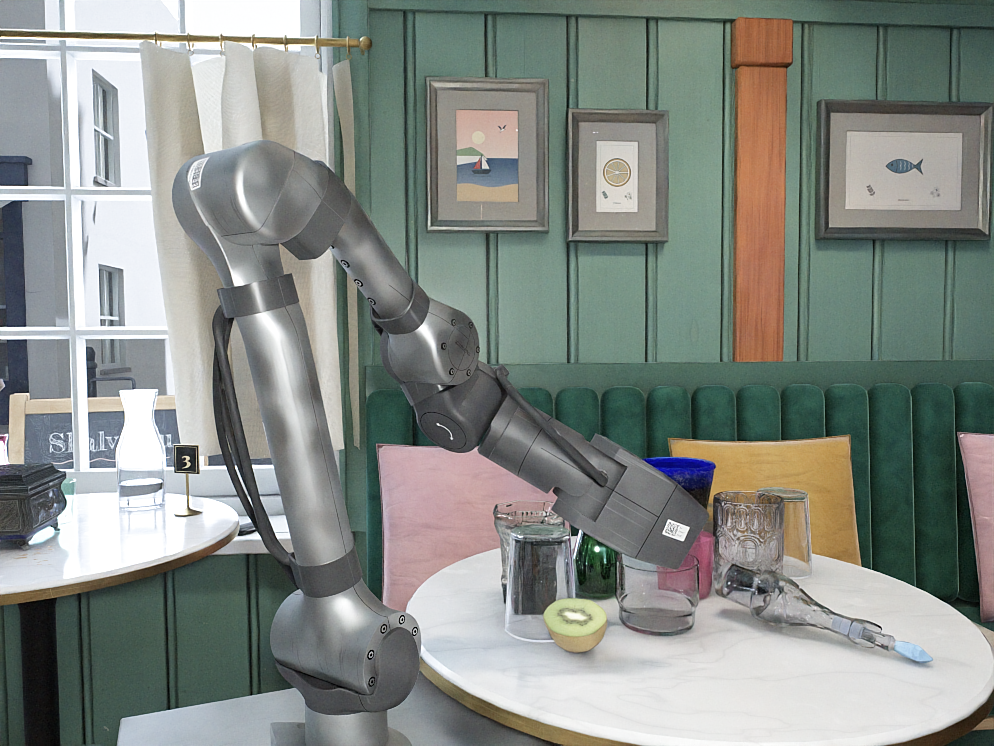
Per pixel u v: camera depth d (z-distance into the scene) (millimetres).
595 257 1660
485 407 707
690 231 1675
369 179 1587
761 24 1637
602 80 1643
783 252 1672
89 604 1611
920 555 1646
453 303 1638
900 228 1697
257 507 600
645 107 1653
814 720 585
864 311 1718
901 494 1630
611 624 784
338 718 581
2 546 1097
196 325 1494
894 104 1673
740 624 782
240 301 521
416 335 644
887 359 1728
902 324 1728
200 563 1620
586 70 1639
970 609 1595
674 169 1665
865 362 1657
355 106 1583
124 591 1609
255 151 485
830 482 1487
